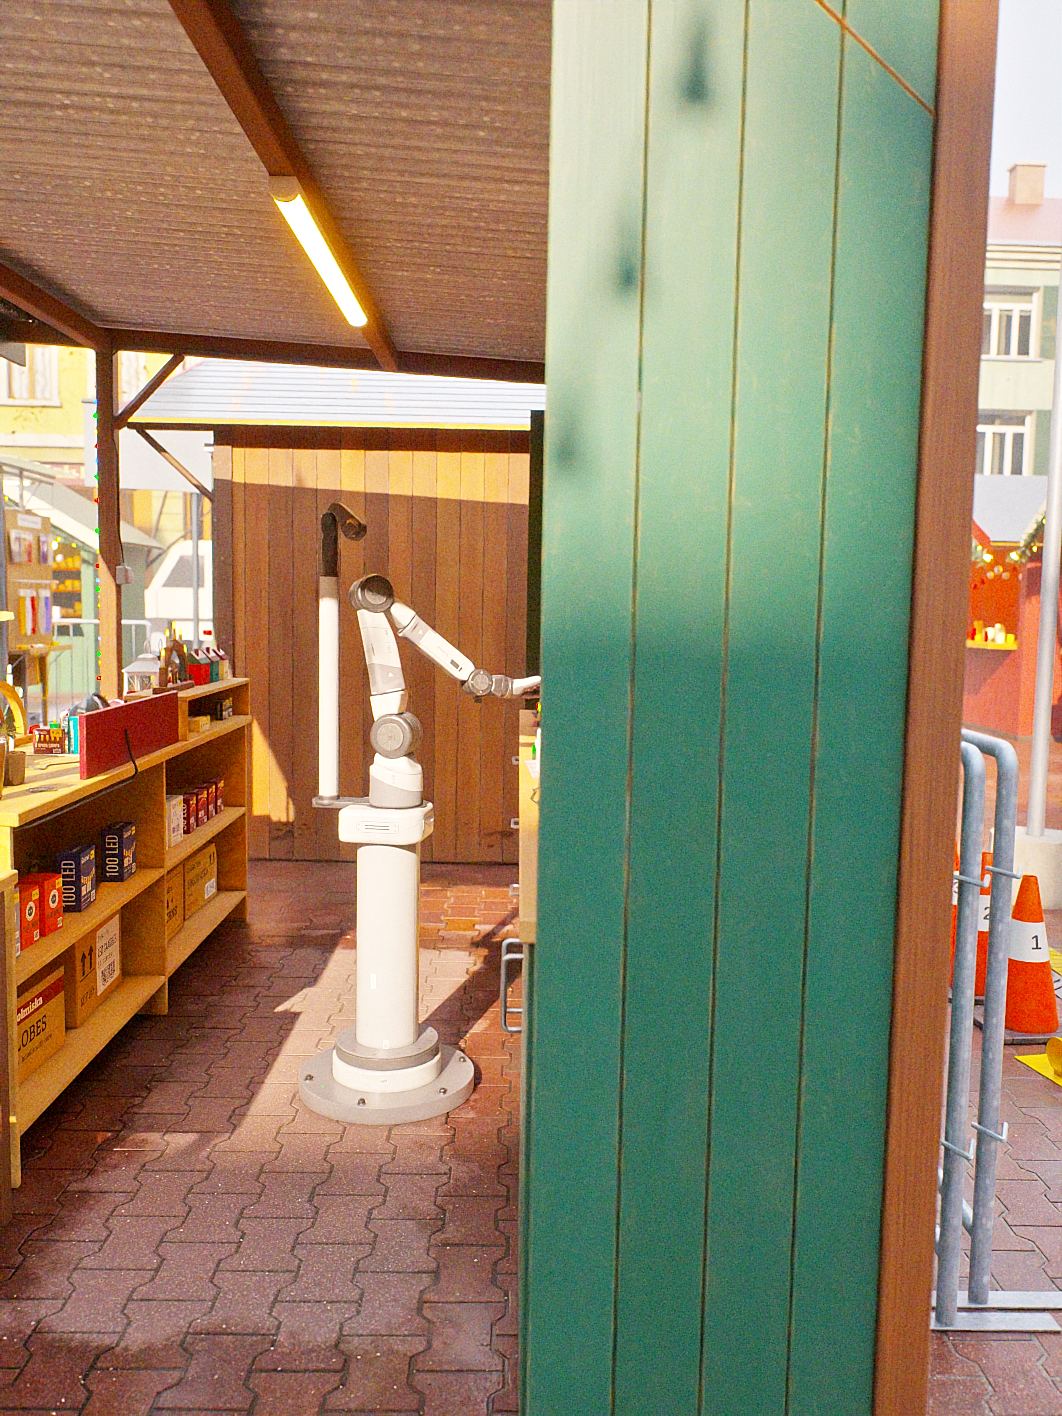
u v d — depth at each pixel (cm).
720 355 148.8
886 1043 157.4
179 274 378.1
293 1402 193.3
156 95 237.9
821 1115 158.2
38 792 279.8
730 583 151.5
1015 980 365.5
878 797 154.3
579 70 145.3
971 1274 223.9
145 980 364.1
